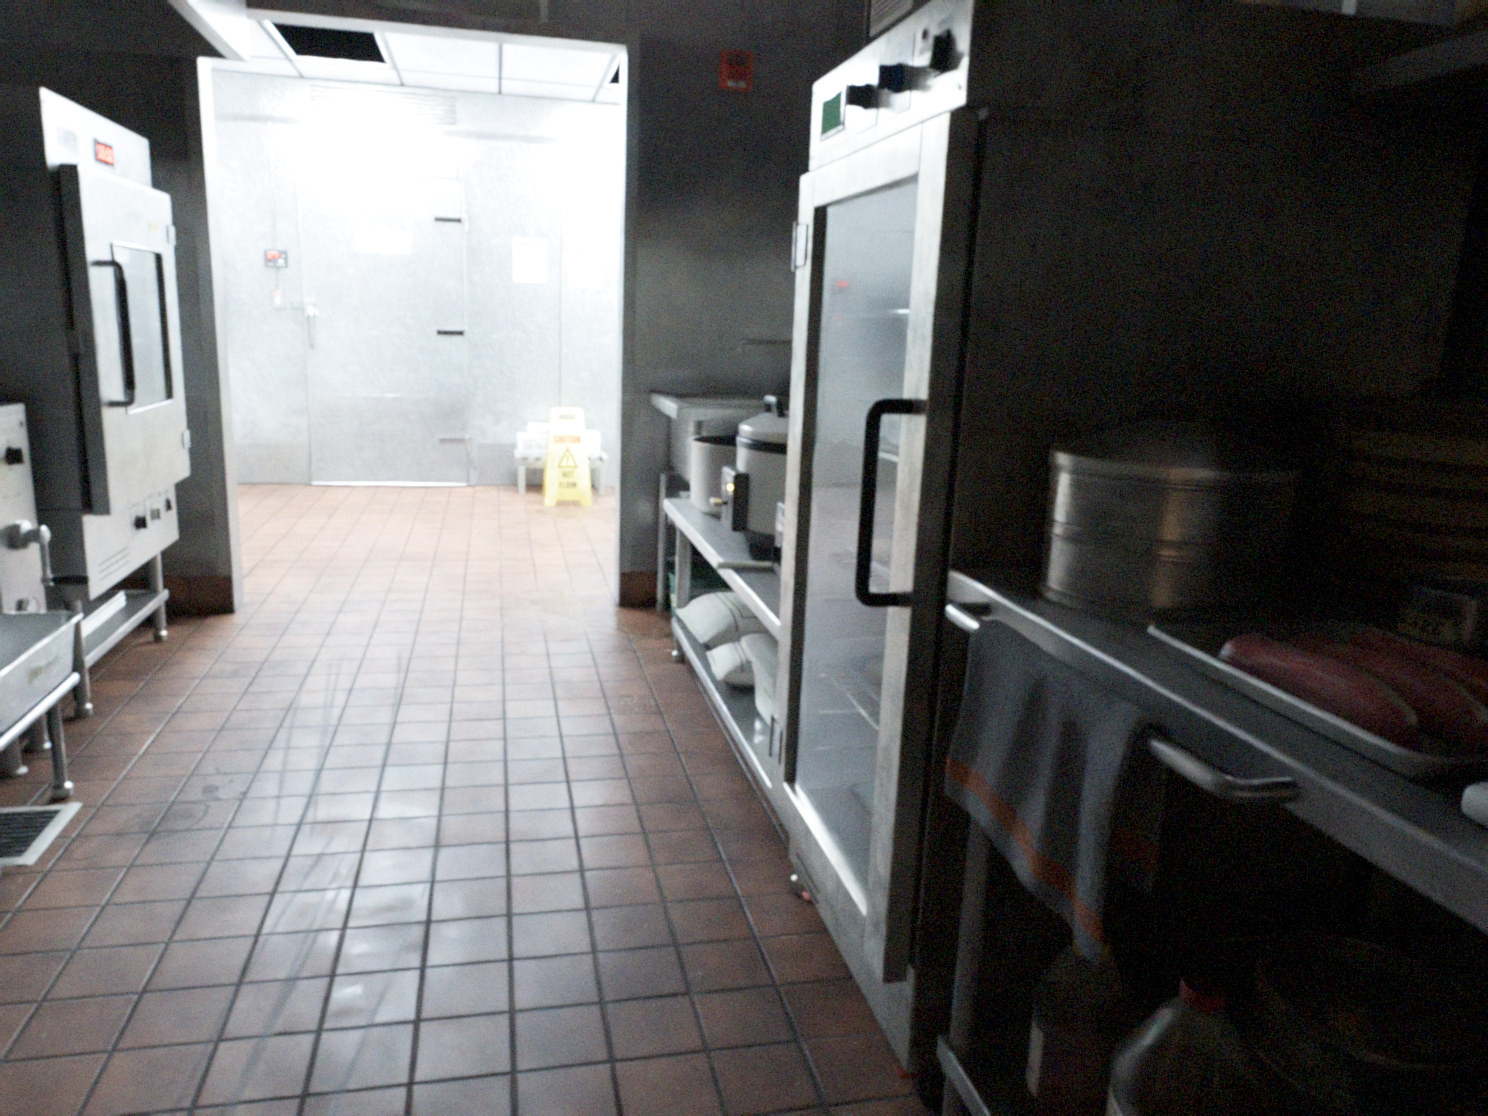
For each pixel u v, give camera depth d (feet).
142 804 8.522
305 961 6.568
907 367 4.637
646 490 14.696
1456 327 4.971
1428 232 4.740
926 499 4.529
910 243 6.295
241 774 9.137
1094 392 4.564
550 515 21.545
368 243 23.045
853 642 6.794
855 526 6.620
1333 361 4.783
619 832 8.380
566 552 18.231
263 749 9.668
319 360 23.360
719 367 14.532
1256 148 4.474
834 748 6.899
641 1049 5.900
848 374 6.392
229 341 23.143
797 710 6.654
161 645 12.458
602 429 25.301
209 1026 5.944
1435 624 3.350
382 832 8.225
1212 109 4.393
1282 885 5.400
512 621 14.010
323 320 23.197
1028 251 4.360
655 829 8.454
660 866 7.884
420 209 23.118
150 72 12.340
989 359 4.428
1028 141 4.257
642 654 12.853
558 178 23.841
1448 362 5.014
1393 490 4.108
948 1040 4.825
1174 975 5.380
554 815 8.621
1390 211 4.675
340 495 22.851
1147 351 4.575
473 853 7.963
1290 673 2.899
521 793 8.992
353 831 8.223
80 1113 5.273
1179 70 4.326
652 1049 5.904
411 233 23.186
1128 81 4.290
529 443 23.744
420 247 23.288
